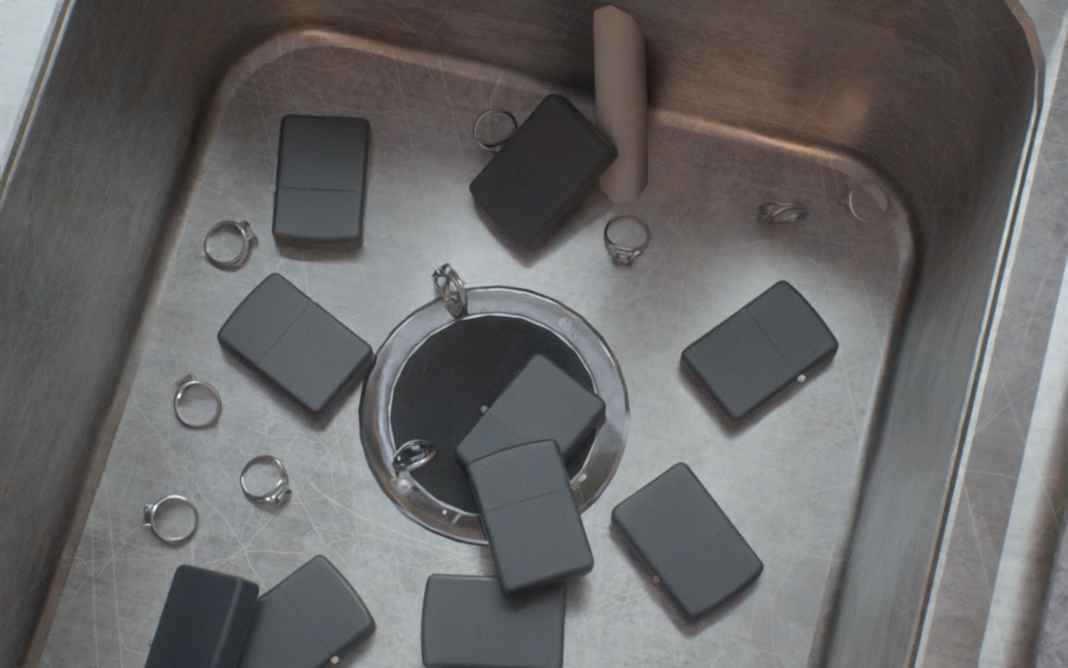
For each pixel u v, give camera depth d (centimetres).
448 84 98.6
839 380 94.9
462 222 96.9
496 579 91.5
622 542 93.1
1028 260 77.6
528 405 93.4
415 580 92.8
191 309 96.0
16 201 80.0
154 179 93.7
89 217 87.4
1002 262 77.8
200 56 95.5
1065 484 75.4
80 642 92.3
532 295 95.9
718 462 94.0
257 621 91.1
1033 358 76.7
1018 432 76.0
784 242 96.5
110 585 92.9
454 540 93.2
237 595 89.4
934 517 76.1
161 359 95.5
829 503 93.5
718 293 95.9
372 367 95.1
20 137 79.4
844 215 96.8
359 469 94.1
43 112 80.5
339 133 96.7
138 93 89.4
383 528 93.4
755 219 96.8
